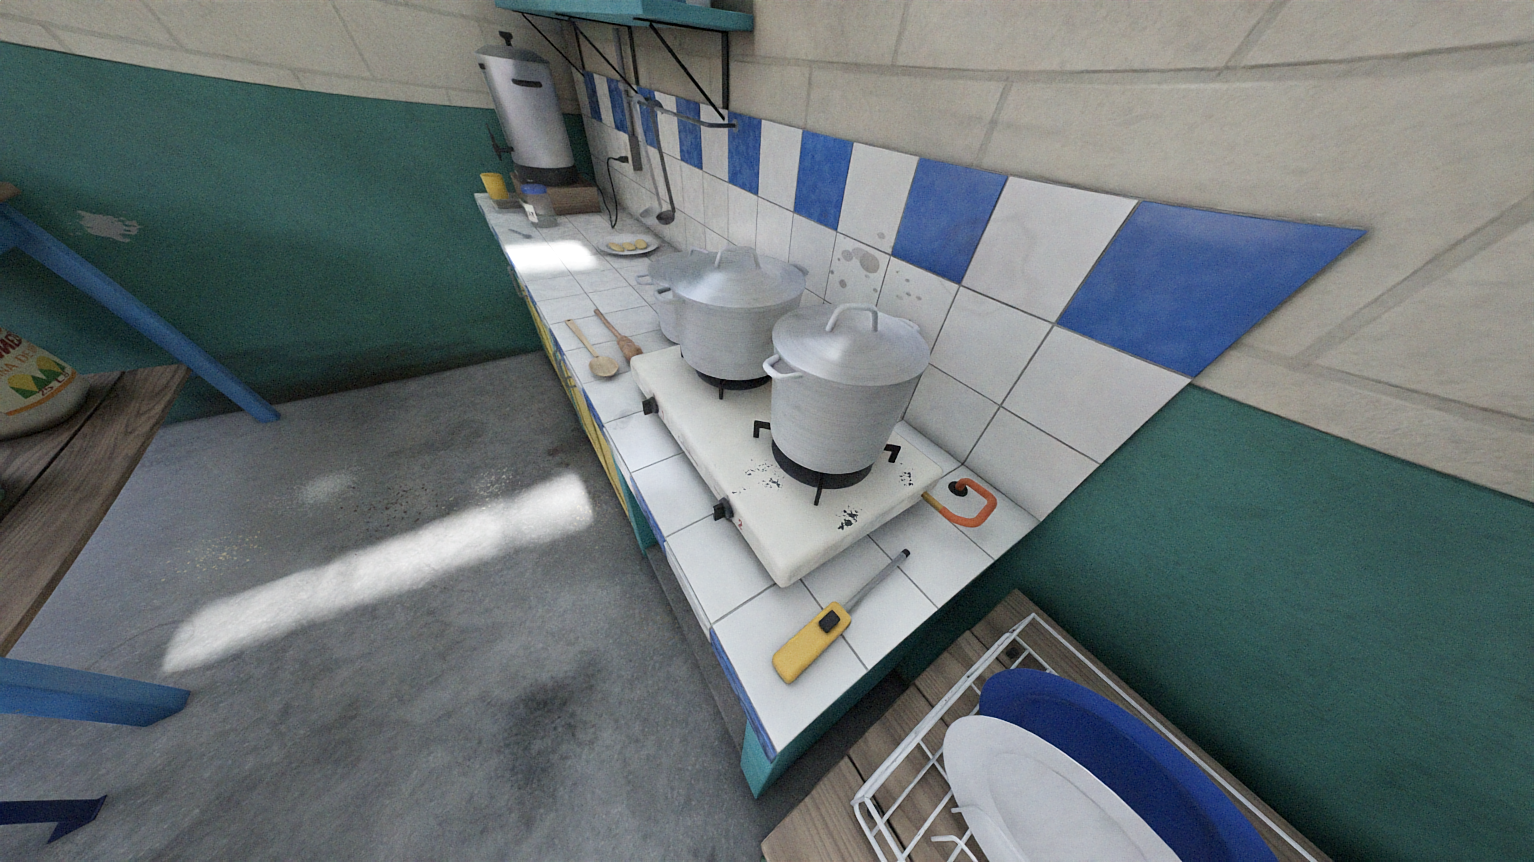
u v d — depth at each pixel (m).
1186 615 0.561
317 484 1.640
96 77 1.351
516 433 1.908
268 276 1.703
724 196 1.113
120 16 1.319
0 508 1.206
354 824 0.984
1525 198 0.328
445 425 1.919
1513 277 0.338
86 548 1.436
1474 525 0.384
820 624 0.491
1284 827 0.540
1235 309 0.423
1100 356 0.521
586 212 1.752
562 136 1.614
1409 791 0.480
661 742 1.094
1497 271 0.341
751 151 0.951
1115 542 0.595
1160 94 0.424
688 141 1.173
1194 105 0.411
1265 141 0.388
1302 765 0.535
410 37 1.544
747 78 0.895
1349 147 0.362
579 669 1.205
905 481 0.601
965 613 0.904
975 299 0.625
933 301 0.686
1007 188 0.542
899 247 0.705
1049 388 0.582
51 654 1.228
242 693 1.155
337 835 0.974
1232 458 0.469
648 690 1.176
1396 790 0.487
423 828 0.977
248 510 1.546
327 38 1.468
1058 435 0.595
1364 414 0.398
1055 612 0.717
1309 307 0.398
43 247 1.388
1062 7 0.461
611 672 1.203
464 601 1.332
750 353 0.659
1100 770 0.444
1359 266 0.375
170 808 1.014
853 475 0.601
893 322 0.539
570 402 2.101
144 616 1.290
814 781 1.058
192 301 1.656
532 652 1.232
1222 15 0.388
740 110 0.949
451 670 1.192
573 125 1.908
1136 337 0.487
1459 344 0.358
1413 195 0.351
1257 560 0.487
